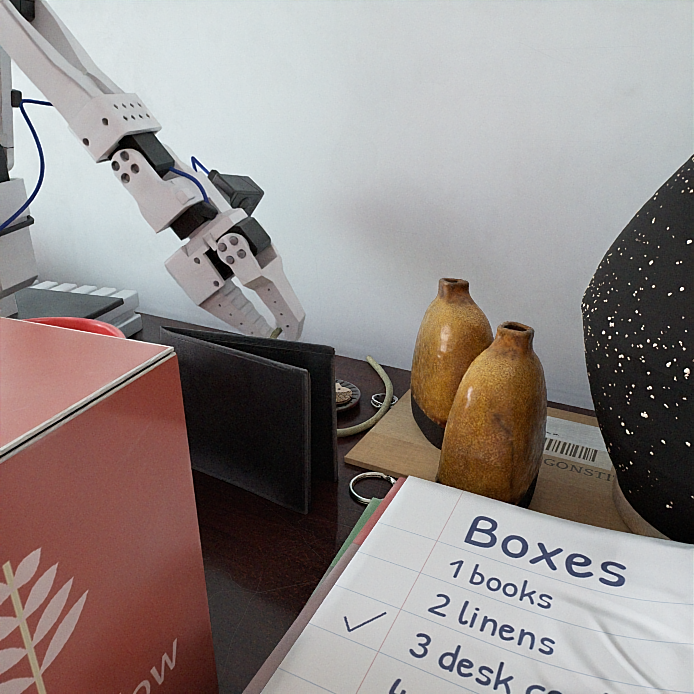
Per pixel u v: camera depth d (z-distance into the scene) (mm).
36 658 151
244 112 535
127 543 177
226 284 453
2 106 450
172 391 187
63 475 151
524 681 204
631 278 269
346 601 236
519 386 303
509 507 287
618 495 336
